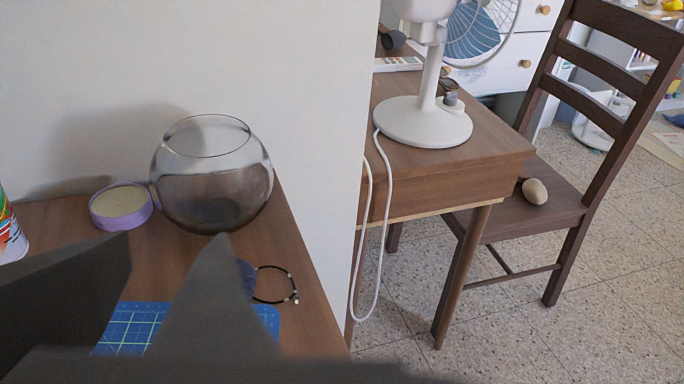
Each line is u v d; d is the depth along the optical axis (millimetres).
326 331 491
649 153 2499
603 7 1240
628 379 1383
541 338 1485
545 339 1483
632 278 1728
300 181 779
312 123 719
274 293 527
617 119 1208
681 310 1615
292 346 473
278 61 640
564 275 1488
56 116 582
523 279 1688
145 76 591
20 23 509
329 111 717
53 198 632
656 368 1419
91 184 653
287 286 536
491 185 1007
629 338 1505
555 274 1504
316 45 645
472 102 1124
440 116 980
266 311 502
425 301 1577
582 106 1328
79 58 552
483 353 1427
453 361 1398
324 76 678
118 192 625
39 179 623
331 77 683
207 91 631
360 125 753
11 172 604
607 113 1239
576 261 1782
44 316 75
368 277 1647
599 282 1701
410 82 1194
